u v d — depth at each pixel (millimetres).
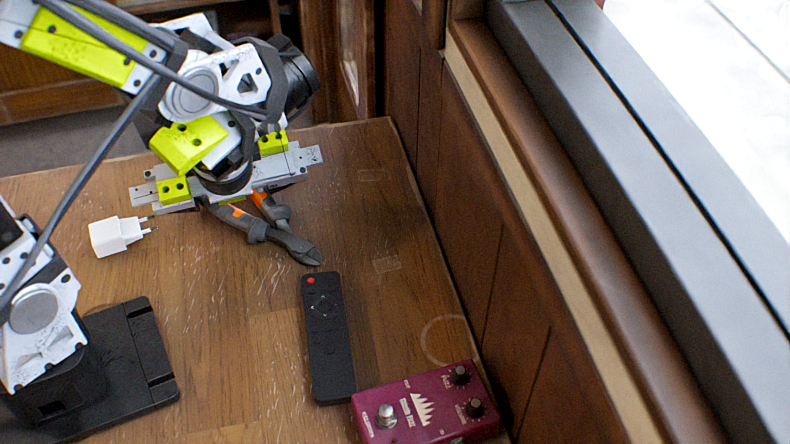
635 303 385
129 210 793
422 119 757
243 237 767
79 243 757
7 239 463
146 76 487
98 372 606
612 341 384
